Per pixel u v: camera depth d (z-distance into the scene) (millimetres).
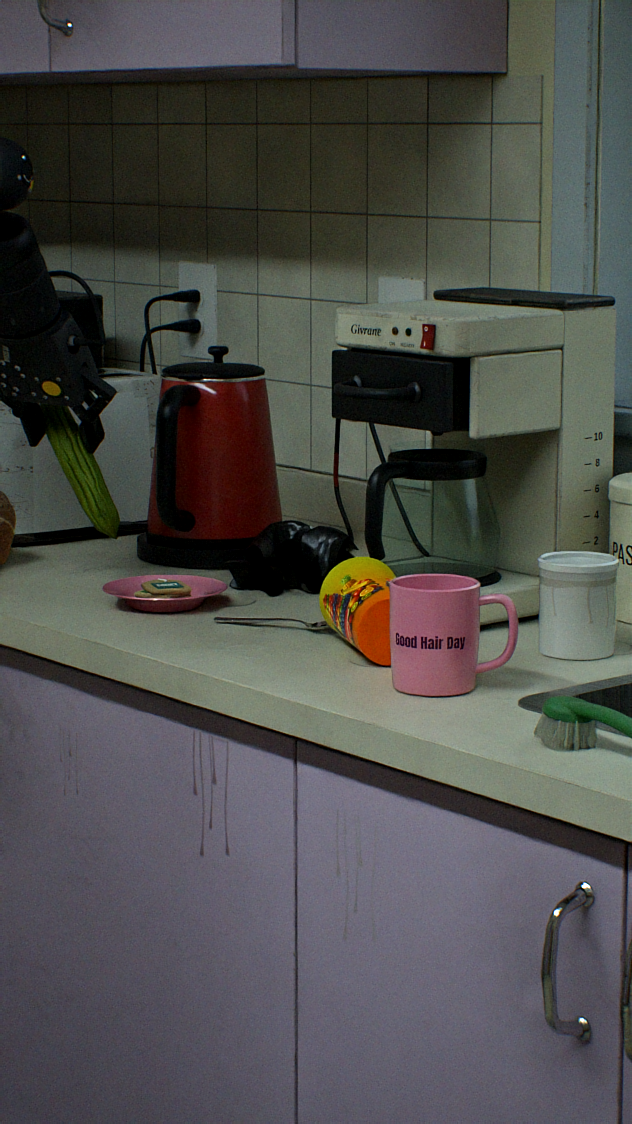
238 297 3052
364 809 2017
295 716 2040
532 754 1864
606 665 2172
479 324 2252
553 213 2577
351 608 2177
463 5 2573
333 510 2925
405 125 2765
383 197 2810
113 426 2827
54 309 2414
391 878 1999
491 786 1854
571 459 2365
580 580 2175
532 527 2396
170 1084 2300
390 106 2782
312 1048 2114
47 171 3365
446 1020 1964
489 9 2598
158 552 2660
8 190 2283
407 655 2047
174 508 2596
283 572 2500
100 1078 2399
